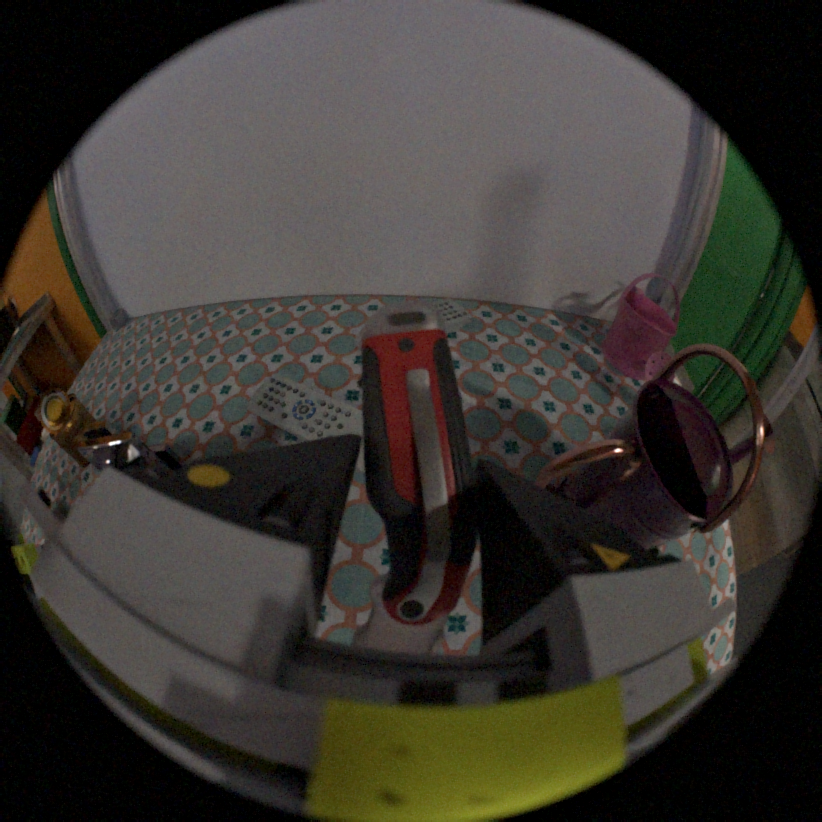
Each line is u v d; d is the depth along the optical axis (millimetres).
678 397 178
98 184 217
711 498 124
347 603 225
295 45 142
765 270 344
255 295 497
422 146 294
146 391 369
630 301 386
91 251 338
